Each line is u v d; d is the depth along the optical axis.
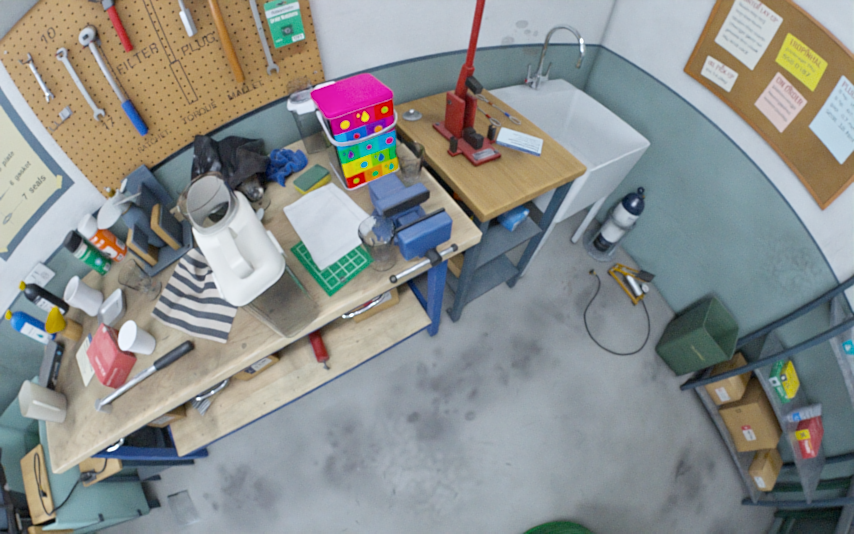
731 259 1.080
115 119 0.418
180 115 0.551
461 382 1.403
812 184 0.522
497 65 1.033
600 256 1.747
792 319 0.772
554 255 1.752
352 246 0.669
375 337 1.248
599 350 1.477
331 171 0.797
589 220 1.566
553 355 1.467
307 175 0.747
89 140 0.392
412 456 1.237
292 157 0.794
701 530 0.921
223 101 0.607
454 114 0.786
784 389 0.720
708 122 0.891
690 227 1.258
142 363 0.518
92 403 0.445
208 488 1.067
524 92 1.129
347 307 0.625
